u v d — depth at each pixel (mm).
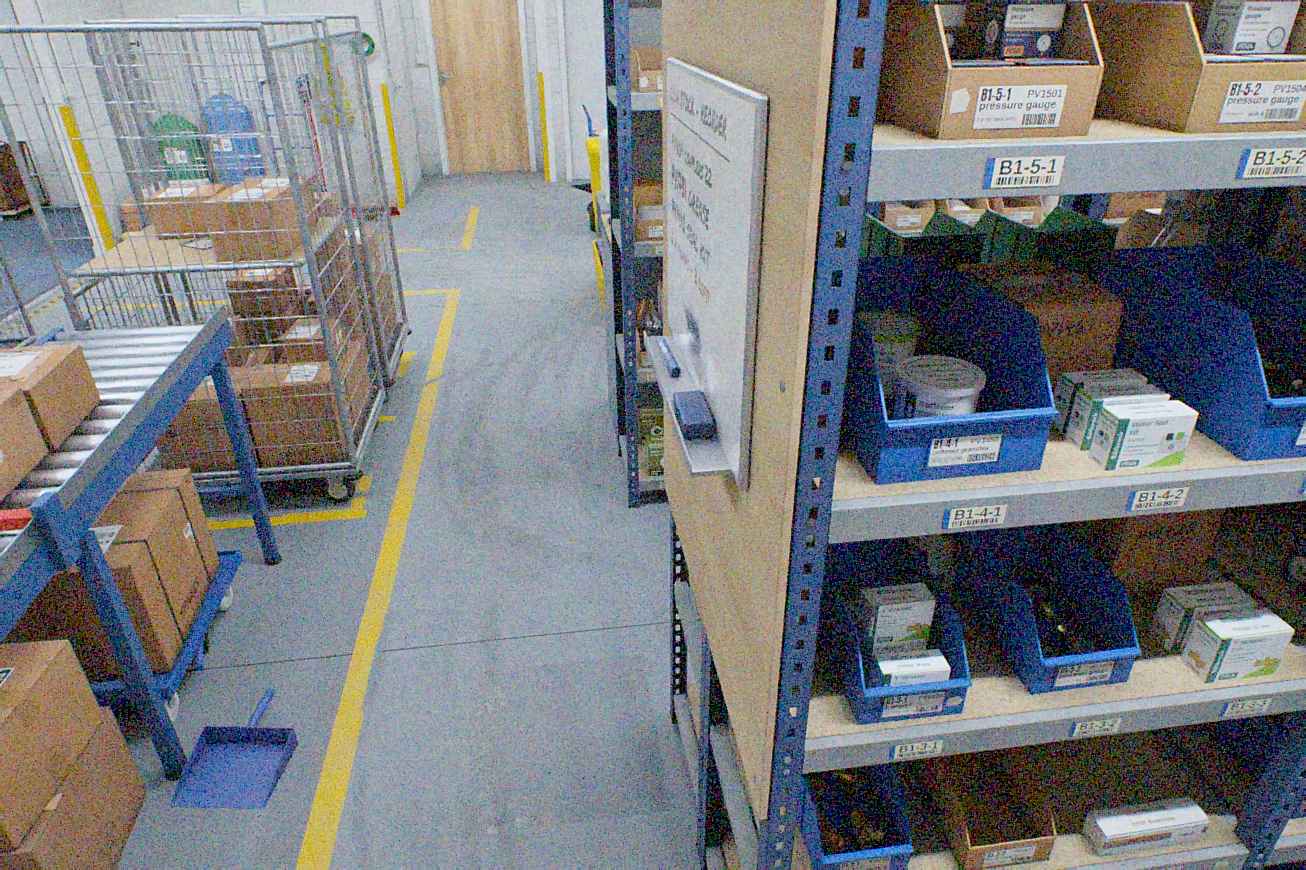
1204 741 1563
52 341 2500
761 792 1111
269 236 2719
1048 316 1082
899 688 1090
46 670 1700
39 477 1820
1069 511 952
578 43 8329
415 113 8915
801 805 1368
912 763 1503
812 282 773
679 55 1314
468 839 1942
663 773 2103
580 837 1945
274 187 2865
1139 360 1157
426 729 2235
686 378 1359
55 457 1889
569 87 8511
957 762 1518
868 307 1221
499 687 2369
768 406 921
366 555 2935
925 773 1449
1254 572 1409
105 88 3011
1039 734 1137
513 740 2200
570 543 2993
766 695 1034
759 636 1049
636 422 3023
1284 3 804
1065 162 752
